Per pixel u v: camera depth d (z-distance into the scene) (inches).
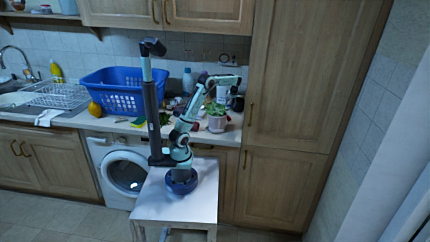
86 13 52.63
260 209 60.70
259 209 60.76
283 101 44.88
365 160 37.79
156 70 65.14
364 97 40.17
